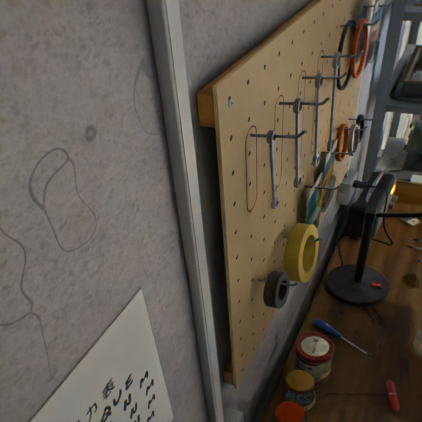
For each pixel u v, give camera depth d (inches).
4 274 11.91
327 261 65.40
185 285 22.51
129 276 17.54
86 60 12.69
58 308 14.20
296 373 43.02
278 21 25.12
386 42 57.79
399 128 139.81
